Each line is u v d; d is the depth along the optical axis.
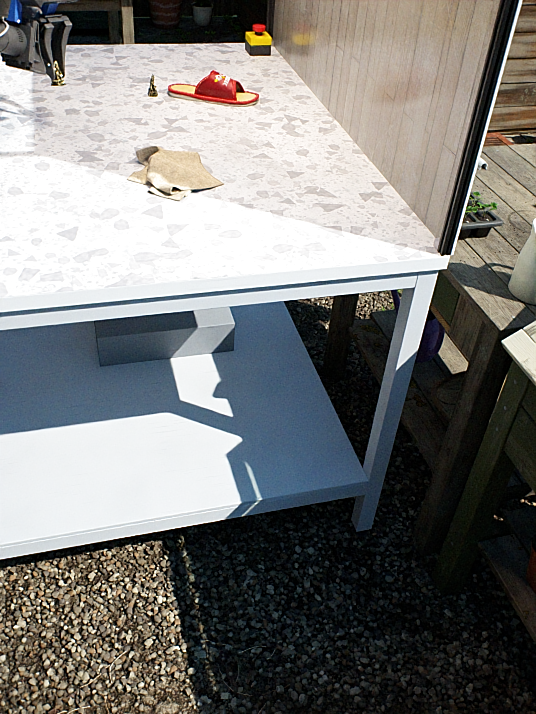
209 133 1.714
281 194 1.493
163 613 1.699
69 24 1.591
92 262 1.246
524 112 4.156
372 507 1.844
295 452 1.820
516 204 1.782
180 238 1.328
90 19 5.041
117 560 1.813
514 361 1.350
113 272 1.226
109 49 2.154
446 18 1.259
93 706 1.532
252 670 1.606
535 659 1.672
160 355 2.055
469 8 1.186
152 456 1.777
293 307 2.723
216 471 1.754
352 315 2.236
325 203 1.474
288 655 1.645
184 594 1.749
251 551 1.863
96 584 1.745
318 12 1.864
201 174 1.510
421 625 1.733
